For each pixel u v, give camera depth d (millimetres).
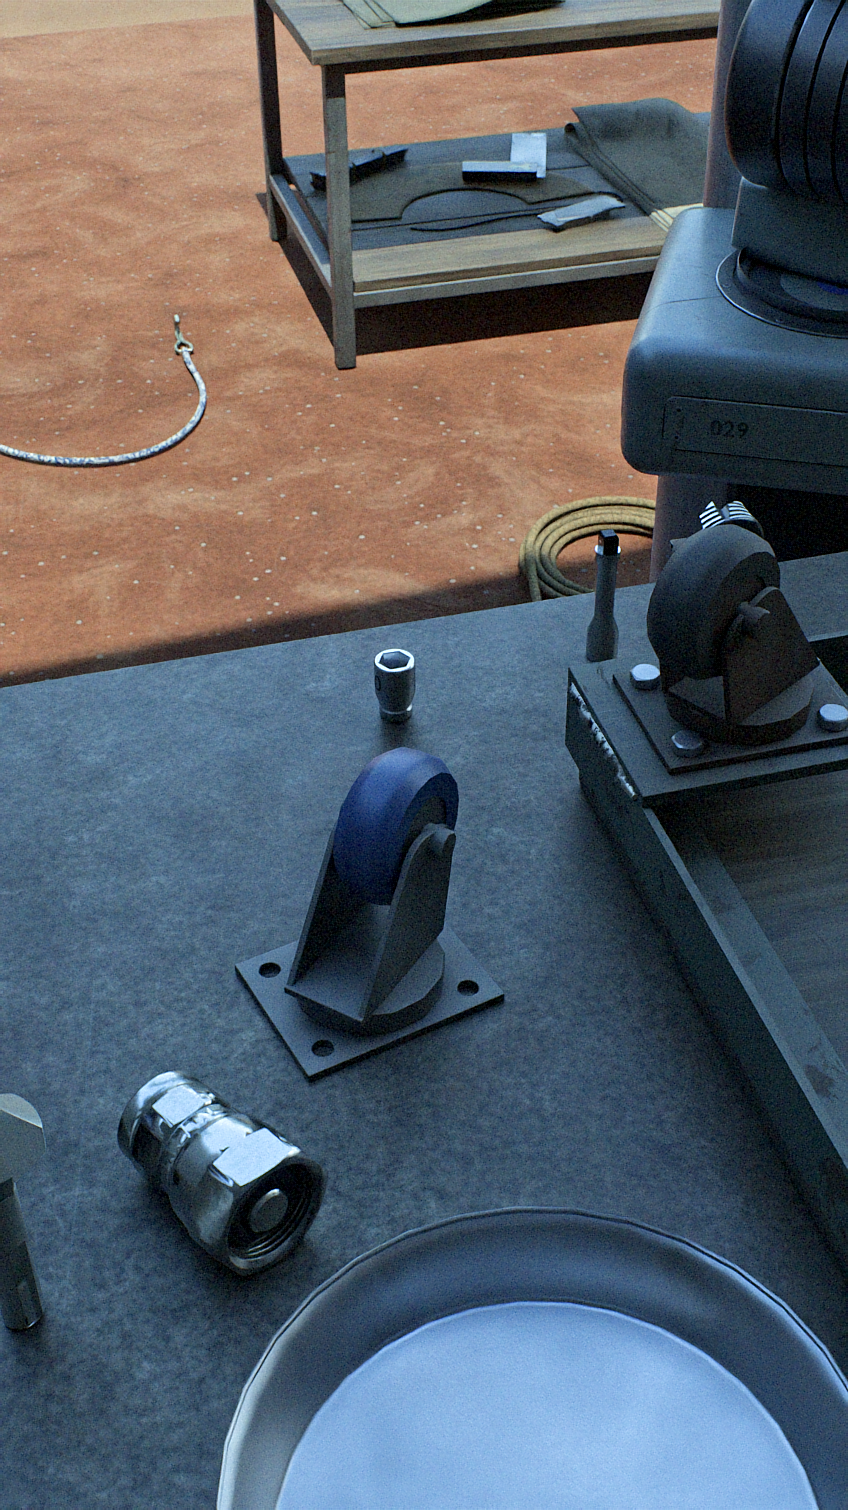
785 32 861
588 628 709
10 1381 462
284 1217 494
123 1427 452
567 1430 431
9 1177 424
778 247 964
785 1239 494
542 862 619
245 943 589
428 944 568
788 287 959
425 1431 431
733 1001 519
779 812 615
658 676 607
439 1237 449
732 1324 439
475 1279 456
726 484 1168
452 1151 520
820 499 1158
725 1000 526
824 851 599
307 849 626
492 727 680
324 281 2798
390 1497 418
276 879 614
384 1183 511
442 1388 440
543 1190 508
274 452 2596
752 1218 500
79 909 603
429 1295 453
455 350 2854
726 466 933
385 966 543
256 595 2296
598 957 582
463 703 692
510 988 571
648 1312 453
